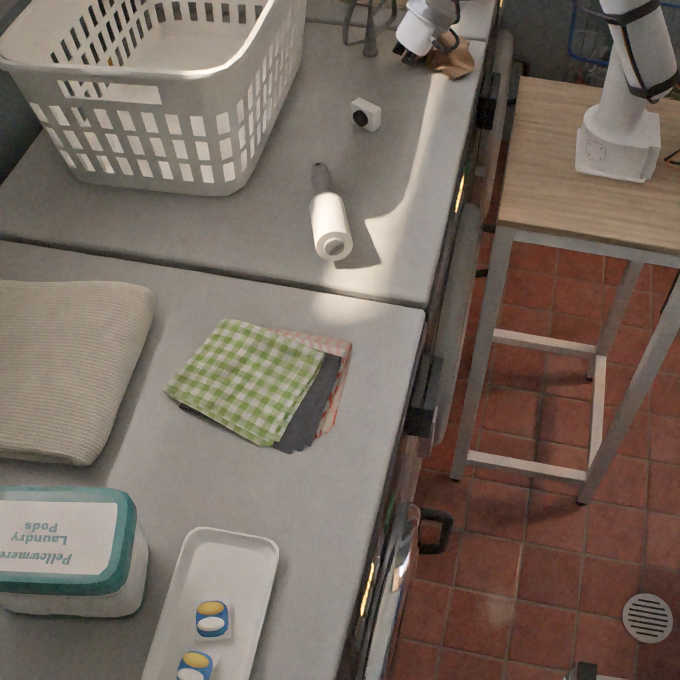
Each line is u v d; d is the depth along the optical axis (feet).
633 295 8.122
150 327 3.545
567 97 5.035
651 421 7.205
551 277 8.301
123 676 2.626
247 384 3.273
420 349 3.527
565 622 6.126
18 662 2.656
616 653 5.949
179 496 3.039
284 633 2.707
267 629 2.717
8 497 2.606
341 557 2.870
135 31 4.704
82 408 3.102
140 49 4.792
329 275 3.693
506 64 5.966
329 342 3.416
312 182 3.990
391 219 3.901
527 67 6.991
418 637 6.112
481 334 5.205
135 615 2.758
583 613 6.167
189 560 2.856
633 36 3.541
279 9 3.827
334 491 3.032
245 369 3.319
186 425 3.231
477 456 6.562
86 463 3.034
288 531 2.939
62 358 3.249
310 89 4.580
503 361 7.676
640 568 6.363
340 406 3.261
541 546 6.532
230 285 3.677
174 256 3.804
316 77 4.652
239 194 4.049
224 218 3.947
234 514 2.987
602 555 6.450
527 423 7.248
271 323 3.534
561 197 4.461
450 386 4.782
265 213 3.957
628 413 5.495
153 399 3.312
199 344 3.478
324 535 2.924
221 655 2.650
